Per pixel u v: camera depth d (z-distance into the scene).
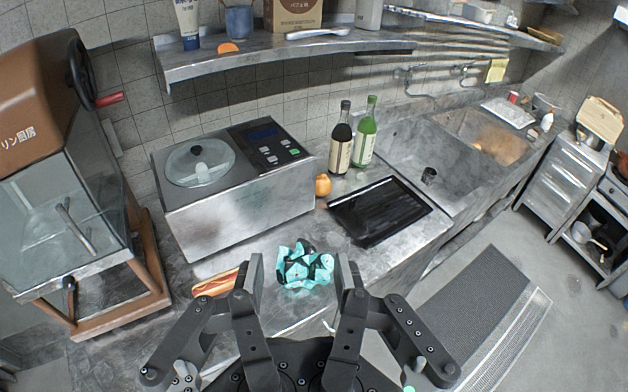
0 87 0.169
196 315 0.119
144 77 0.620
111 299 0.531
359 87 1.099
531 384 1.072
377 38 0.674
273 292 0.653
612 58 1.239
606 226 1.574
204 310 0.123
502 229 1.920
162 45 0.581
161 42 0.580
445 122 1.549
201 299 0.127
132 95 0.628
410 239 0.799
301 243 0.711
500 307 1.442
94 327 0.474
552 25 1.559
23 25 0.324
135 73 0.597
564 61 1.614
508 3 1.253
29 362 0.867
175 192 0.589
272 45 0.545
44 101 0.215
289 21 0.635
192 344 0.107
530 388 1.056
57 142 0.250
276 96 0.915
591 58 1.396
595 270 1.623
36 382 0.810
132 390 0.429
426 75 1.285
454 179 1.364
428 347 0.107
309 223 0.820
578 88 1.601
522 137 1.385
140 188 0.817
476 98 1.669
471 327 1.357
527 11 1.422
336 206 0.870
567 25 1.447
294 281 0.631
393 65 1.119
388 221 0.838
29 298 0.322
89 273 0.392
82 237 0.310
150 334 0.532
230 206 0.638
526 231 1.917
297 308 0.628
